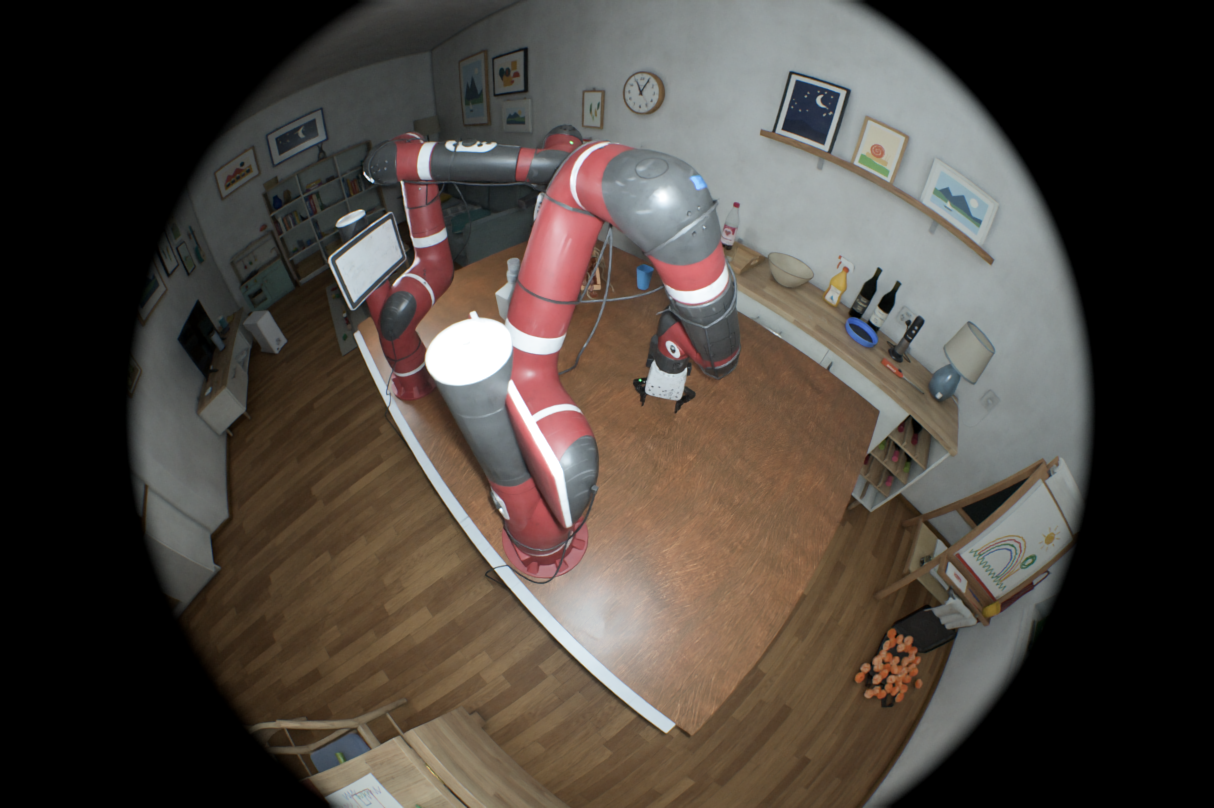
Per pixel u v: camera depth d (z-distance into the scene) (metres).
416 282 0.765
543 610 0.662
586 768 0.837
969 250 0.724
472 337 0.281
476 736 0.648
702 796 0.726
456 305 1.297
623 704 1.039
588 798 0.733
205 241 1.480
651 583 0.711
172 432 0.807
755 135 1.184
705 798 0.717
